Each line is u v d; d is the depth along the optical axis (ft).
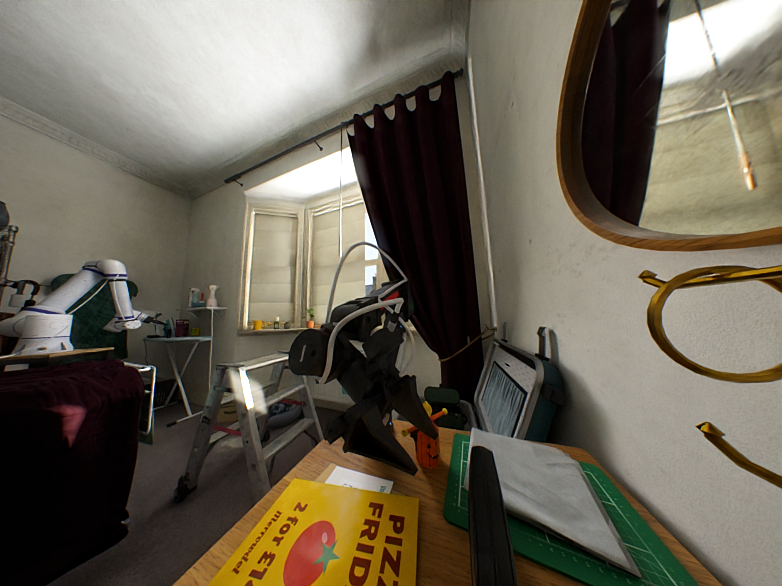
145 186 7.001
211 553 0.597
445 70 4.294
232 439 4.552
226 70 4.210
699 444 0.579
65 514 1.930
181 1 3.238
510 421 1.575
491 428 1.929
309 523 0.671
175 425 5.217
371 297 1.146
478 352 3.205
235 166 6.842
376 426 0.601
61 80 4.195
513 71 1.763
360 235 6.544
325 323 0.859
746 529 0.486
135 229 6.714
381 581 0.513
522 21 1.512
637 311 0.760
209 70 4.192
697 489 0.588
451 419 2.522
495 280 3.053
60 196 5.341
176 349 7.595
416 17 3.555
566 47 1.045
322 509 0.723
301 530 0.648
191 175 7.226
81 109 4.795
